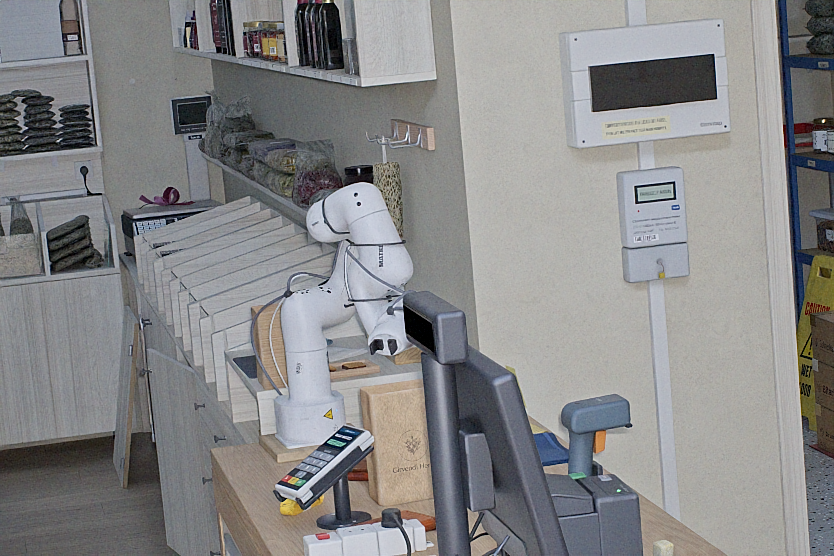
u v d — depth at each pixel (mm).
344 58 4811
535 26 4434
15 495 7874
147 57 8629
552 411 4547
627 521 3027
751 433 4652
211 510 5965
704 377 4612
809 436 7689
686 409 4612
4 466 8387
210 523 6040
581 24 4454
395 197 4990
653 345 4557
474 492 2651
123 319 8211
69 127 8405
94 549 7003
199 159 8642
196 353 5949
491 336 4497
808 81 9249
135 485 7863
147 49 8625
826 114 9286
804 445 7561
